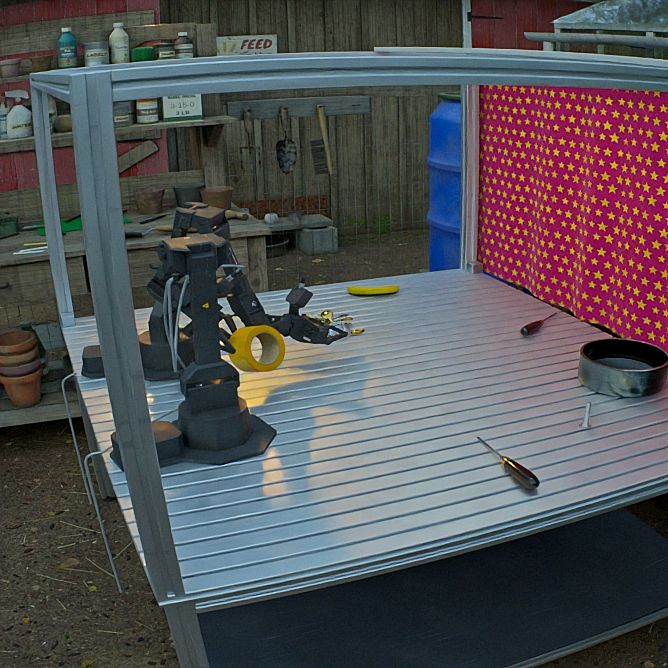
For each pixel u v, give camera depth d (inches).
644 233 72.42
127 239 99.19
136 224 107.15
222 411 59.18
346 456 58.72
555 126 80.74
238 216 106.71
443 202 117.20
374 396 68.11
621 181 74.15
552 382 69.70
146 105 106.54
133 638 73.82
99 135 31.72
